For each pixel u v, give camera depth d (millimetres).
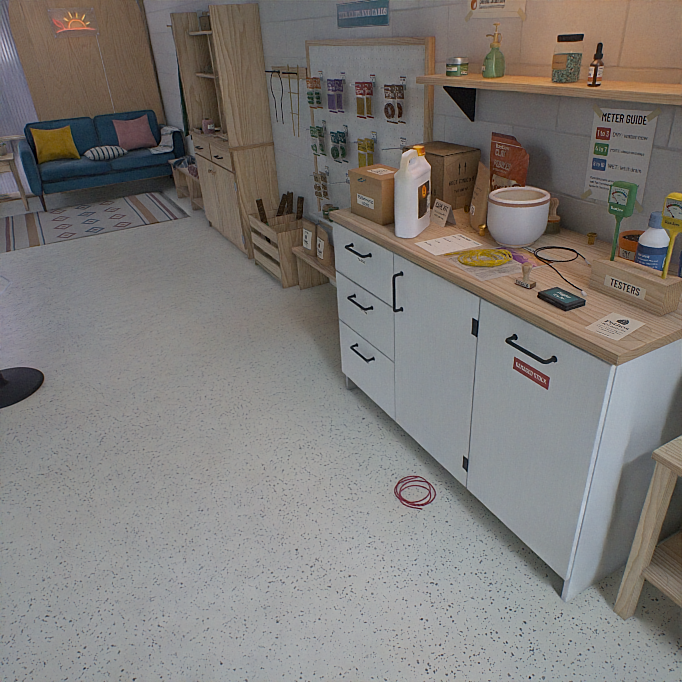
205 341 3291
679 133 1557
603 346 1281
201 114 4809
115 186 6927
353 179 2217
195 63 4624
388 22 2555
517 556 1863
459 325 1756
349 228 2219
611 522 1628
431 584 1789
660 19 1518
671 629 1616
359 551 1916
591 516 1547
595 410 1359
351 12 2792
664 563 1556
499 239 1846
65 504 2189
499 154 2048
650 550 1511
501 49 2027
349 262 2314
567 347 1382
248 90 3914
